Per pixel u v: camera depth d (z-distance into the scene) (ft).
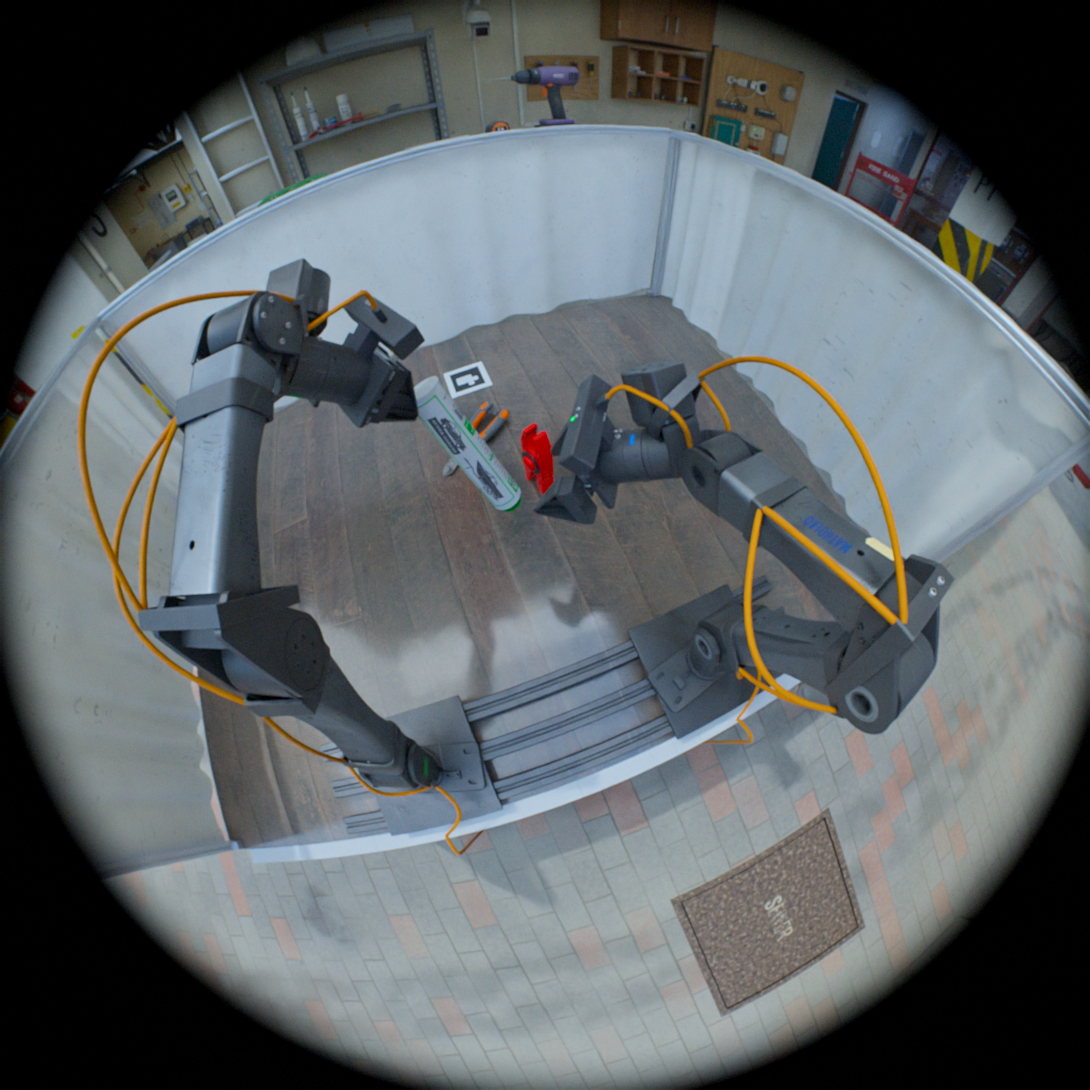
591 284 3.398
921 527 1.830
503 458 2.692
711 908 3.030
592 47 4.050
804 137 6.227
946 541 1.641
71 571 1.170
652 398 1.264
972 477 1.363
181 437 2.607
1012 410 1.003
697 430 1.349
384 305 1.136
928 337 1.332
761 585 2.158
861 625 0.712
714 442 1.193
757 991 2.335
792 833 3.342
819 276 1.843
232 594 0.611
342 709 0.996
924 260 1.050
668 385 1.257
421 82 4.059
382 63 3.447
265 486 2.709
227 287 1.936
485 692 2.045
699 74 4.435
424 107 3.970
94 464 1.447
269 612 0.722
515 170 2.155
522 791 1.725
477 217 2.427
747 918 2.895
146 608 0.548
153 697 1.537
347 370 1.131
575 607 2.237
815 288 1.932
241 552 0.681
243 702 0.796
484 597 2.278
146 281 1.418
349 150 4.834
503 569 2.348
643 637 2.030
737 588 2.244
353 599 2.287
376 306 1.052
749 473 1.073
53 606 0.993
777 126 5.724
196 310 1.915
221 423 0.651
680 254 3.081
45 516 1.037
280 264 2.044
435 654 2.139
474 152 1.923
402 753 1.341
